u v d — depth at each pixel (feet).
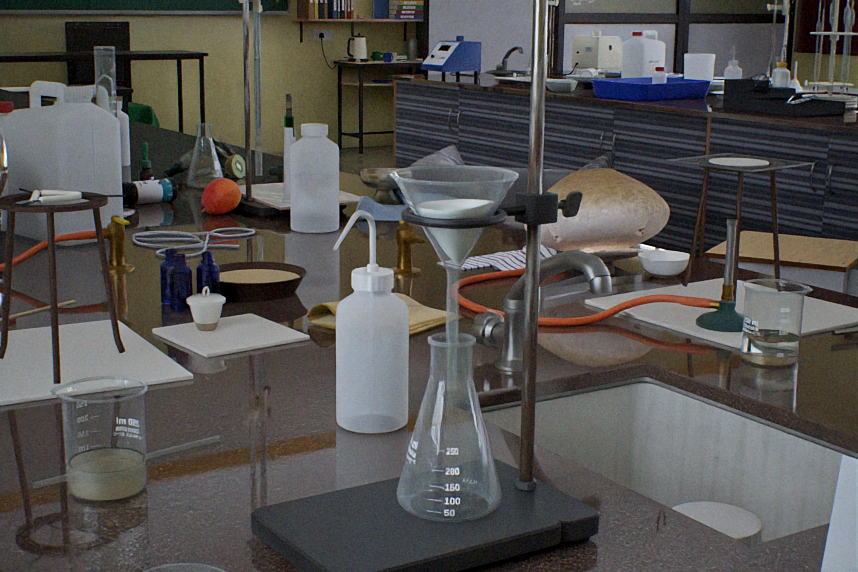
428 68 23.212
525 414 3.668
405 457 4.191
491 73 22.345
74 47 32.797
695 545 3.547
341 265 7.125
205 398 4.771
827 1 29.091
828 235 15.697
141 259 7.216
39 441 4.296
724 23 29.087
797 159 15.974
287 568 3.373
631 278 6.751
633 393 5.325
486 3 28.414
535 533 3.432
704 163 6.206
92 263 7.095
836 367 5.276
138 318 5.920
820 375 5.161
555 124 19.863
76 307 6.110
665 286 6.710
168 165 11.100
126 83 33.691
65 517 3.681
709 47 29.013
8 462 4.102
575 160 19.553
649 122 18.113
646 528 3.656
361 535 3.389
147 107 32.611
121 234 6.888
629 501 3.850
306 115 37.207
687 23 28.451
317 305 5.833
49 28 32.861
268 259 7.260
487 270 7.044
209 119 35.638
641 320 6.000
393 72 38.484
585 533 3.530
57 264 7.057
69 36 32.677
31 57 29.038
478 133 21.592
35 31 32.688
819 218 15.785
